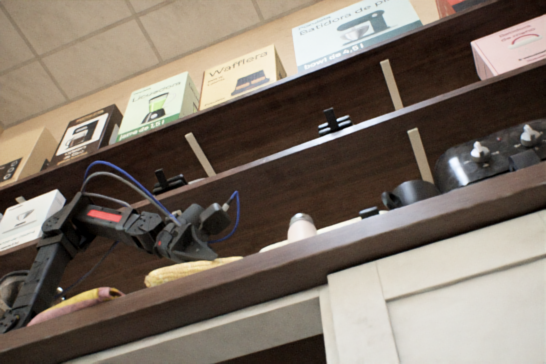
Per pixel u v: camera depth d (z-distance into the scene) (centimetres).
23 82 326.0
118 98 311.4
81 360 91.2
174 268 96.1
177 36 312.3
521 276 70.3
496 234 75.5
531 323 65.3
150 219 116.8
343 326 74.0
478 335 66.7
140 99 210.1
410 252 78.9
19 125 339.9
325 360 94.3
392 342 69.5
